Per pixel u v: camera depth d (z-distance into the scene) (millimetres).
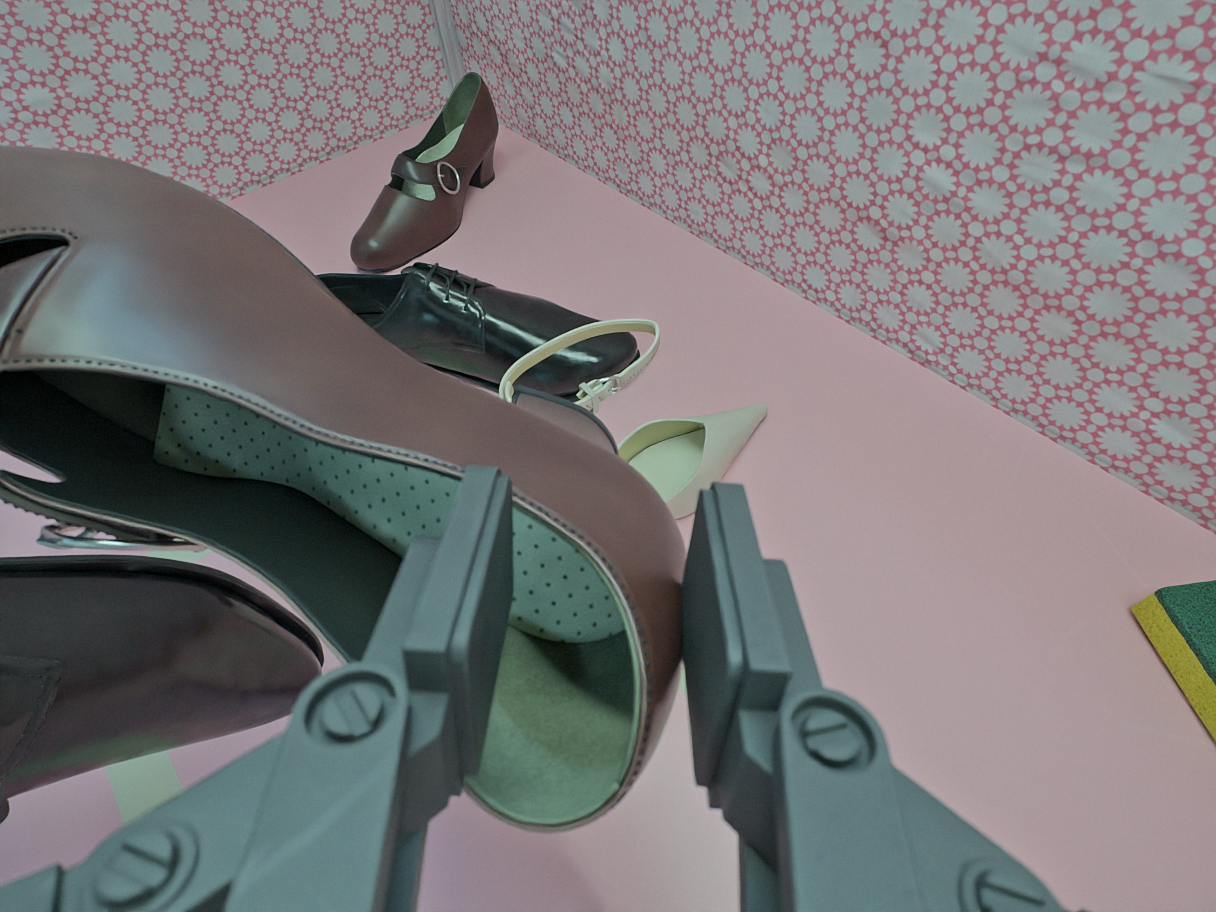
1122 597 425
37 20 597
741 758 77
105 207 145
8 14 583
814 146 522
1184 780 359
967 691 394
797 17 473
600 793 105
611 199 749
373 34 789
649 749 99
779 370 568
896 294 541
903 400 539
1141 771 363
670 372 573
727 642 80
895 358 570
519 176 791
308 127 801
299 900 55
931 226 484
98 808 378
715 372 570
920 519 469
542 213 739
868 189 507
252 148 774
